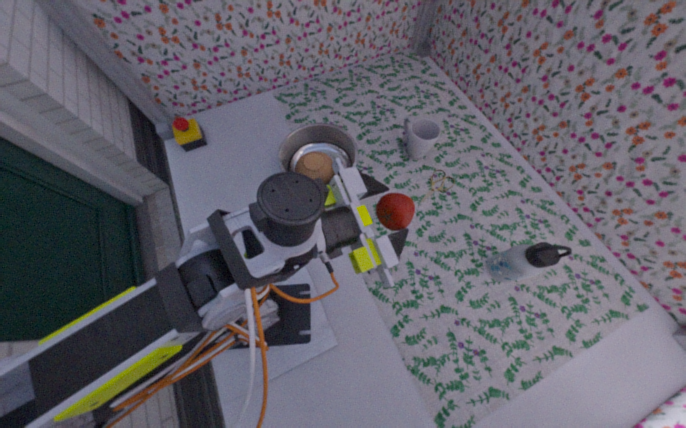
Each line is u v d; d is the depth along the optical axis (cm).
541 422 48.8
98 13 53.2
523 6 59.7
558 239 64.3
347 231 31.3
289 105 83.1
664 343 54.7
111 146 130.4
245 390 49.5
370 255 31.9
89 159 131.1
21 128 104.0
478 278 60.1
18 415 23.1
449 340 54.5
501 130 78.4
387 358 53.1
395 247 34.3
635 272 60.1
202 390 115.6
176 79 70.6
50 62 109.9
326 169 66.1
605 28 48.5
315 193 22.8
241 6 62.9
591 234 65.1
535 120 67.6
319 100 84.2
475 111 82.8
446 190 69.7
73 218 119.6
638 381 51.7
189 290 22.1
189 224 65.3
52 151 114.5
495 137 78.3
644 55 45.3
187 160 73.7
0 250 86.3
